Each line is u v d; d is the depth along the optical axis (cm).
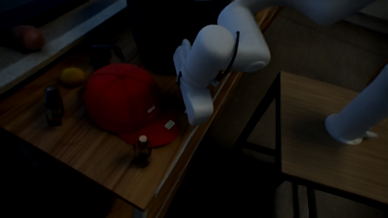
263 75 203.0
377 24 280.5
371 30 284.5
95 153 56.2
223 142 155.2
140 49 71.9
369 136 82.4
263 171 147.7
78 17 75.4
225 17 48.4
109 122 56.6
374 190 73.0
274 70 209.6
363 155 80.4
